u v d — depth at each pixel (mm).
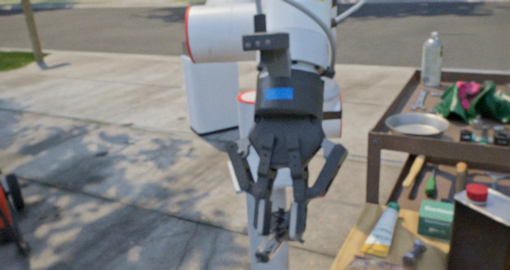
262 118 476
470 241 690
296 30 454
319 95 460
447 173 1632
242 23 571
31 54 7498
